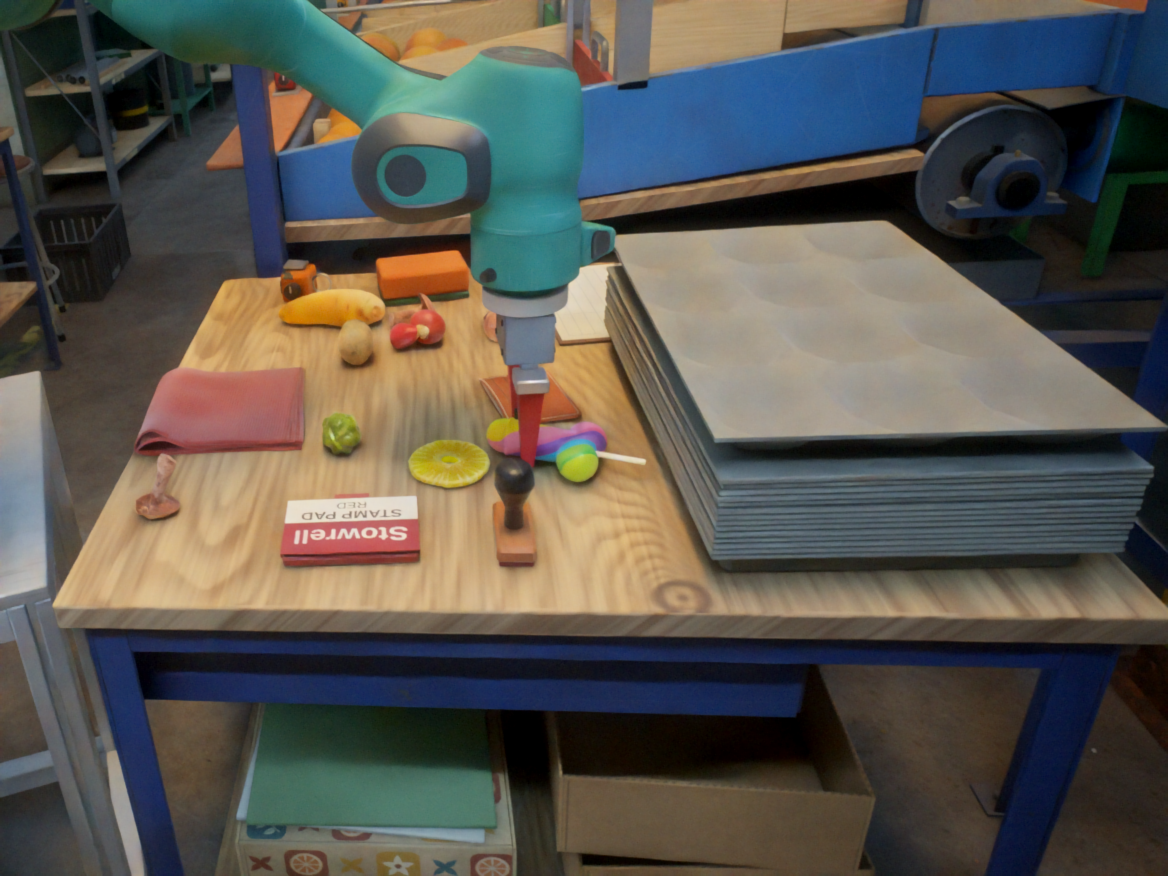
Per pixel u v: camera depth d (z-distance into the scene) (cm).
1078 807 140.5
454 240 178.9
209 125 629.4
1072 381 66.3
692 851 95.0
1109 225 287.8
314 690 81.3
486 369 101.9
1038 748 69.7
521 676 77.6
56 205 490.9
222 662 81.2
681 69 123.9
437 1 175.7
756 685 74.9
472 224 76.3
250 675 81.4
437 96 71.7
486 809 101.6
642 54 122.7
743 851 93.8
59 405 289.0
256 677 81.5
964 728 154.7
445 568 73.3
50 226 402.5
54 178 519.6
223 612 72.0
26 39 489.9
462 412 94.2
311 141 157.3
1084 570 66.3
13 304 285.7
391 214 74.7
